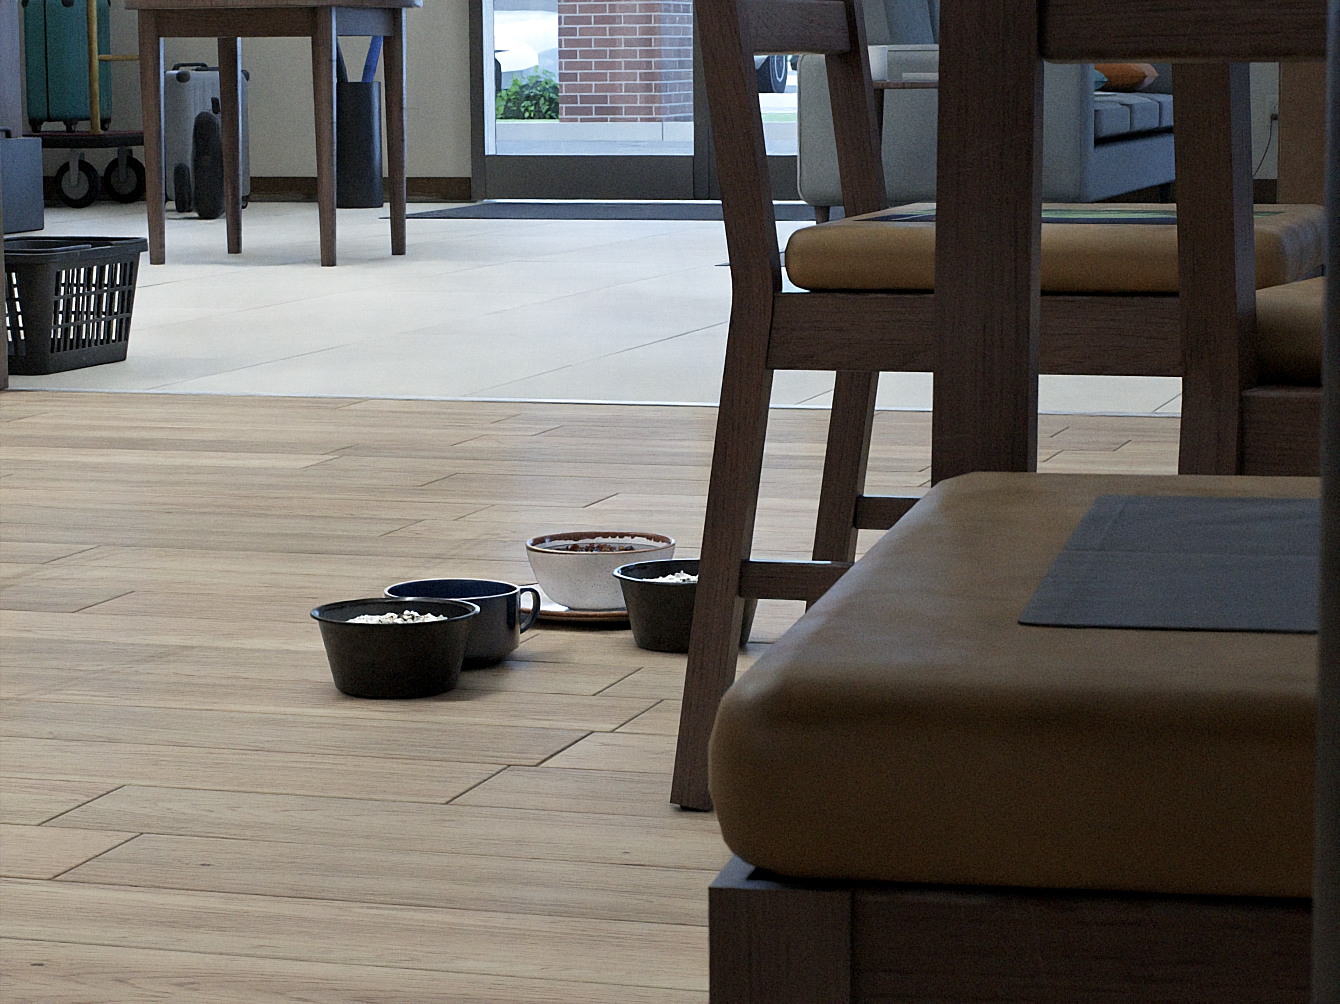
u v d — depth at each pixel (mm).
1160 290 2526
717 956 763
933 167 9885
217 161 12238
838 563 2631
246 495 4618
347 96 12968
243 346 6961
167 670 3315
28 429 5459
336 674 3179
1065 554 908
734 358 2620
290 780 2809
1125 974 748
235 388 6102
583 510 4436
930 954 757
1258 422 1830
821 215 10050
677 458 4989
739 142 2596
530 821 2651
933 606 833
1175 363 2529
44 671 3316
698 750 2671
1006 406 1124
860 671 754
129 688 3223
